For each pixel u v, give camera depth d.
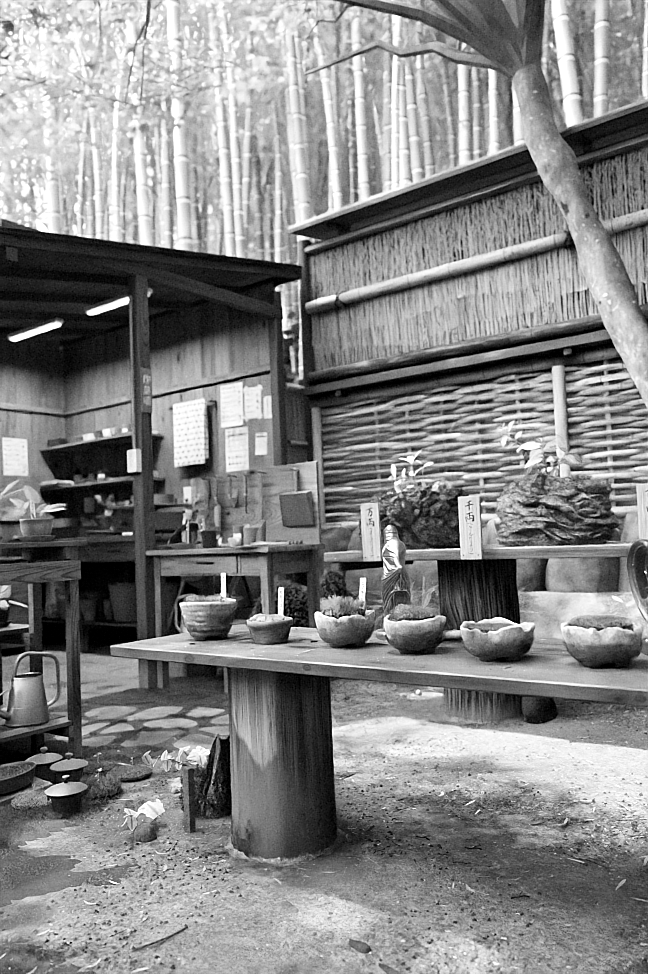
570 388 4.219
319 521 3.921
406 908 1.564
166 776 2.532
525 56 3.992
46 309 5.363
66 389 6.611
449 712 3.107
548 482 2.885
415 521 3.132
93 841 1.987
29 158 8.250
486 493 4.549
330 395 5.181
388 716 3.215
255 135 13.185
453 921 1.500
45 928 1.549
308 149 10.028
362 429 5.046
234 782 1.889
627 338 3.649
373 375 4.846
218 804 2.099
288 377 12.084
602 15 7.376
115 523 5.310
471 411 4.632
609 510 2.886
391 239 4.989
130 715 3.430
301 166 8.576
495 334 4.470
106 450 6.259
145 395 4.144
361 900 1.609
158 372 5.895
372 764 2.555
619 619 1.395
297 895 1.643
